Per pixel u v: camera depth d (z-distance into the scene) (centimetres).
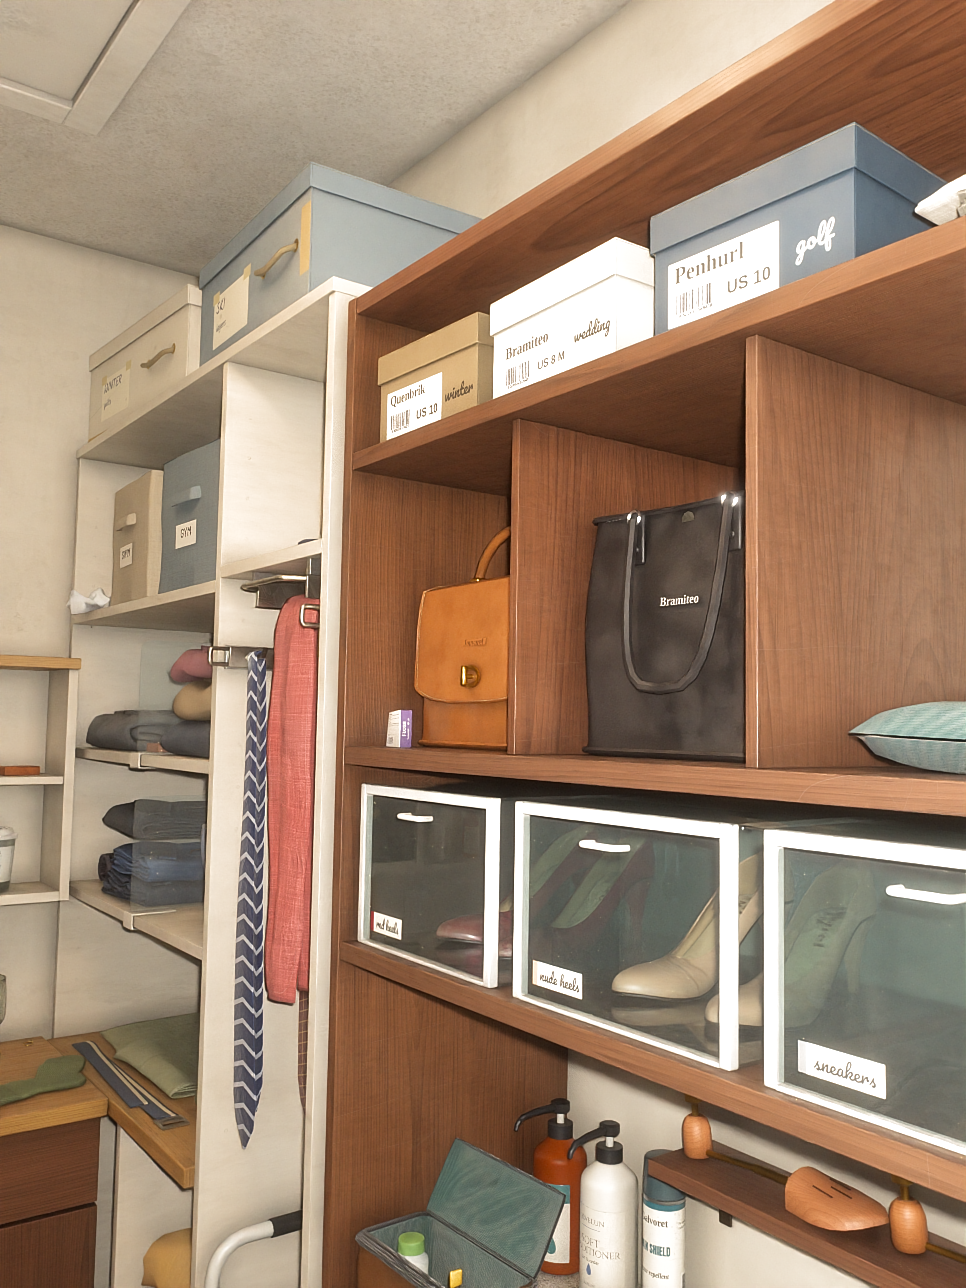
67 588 231.8
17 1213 180.5
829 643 88.9
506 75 171.9
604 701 108.5
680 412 107.0
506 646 120.0
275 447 171.3
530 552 109.9
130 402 212.0
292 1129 167.4
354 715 132.7
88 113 181.8
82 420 235.4
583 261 102.7
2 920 220.9
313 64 169.9
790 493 86.8
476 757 109.5
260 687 162.2
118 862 213.7
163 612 200.1
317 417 176.1
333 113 183.5
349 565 133.3
